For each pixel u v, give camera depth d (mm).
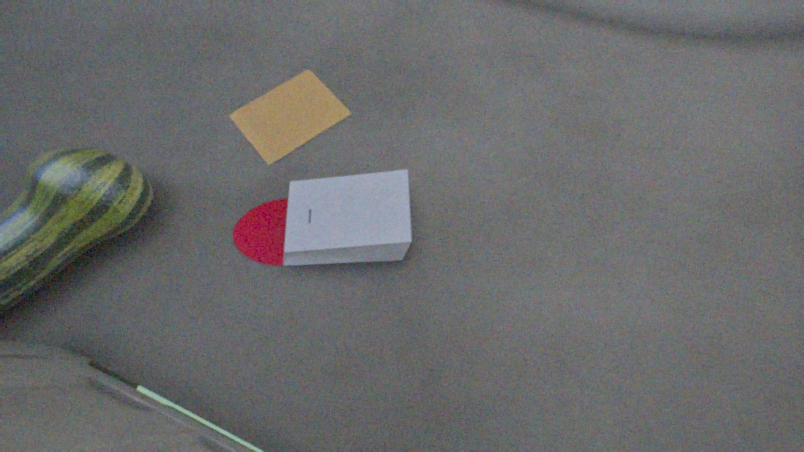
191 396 654
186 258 753
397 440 615
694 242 723
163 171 835
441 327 681
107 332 702
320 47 960
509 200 773
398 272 724
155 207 801
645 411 616
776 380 632
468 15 983
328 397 644
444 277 716
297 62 943
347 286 717
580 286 699
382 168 816
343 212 700
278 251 750
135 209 715
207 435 557
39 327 712
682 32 921
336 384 652
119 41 996
